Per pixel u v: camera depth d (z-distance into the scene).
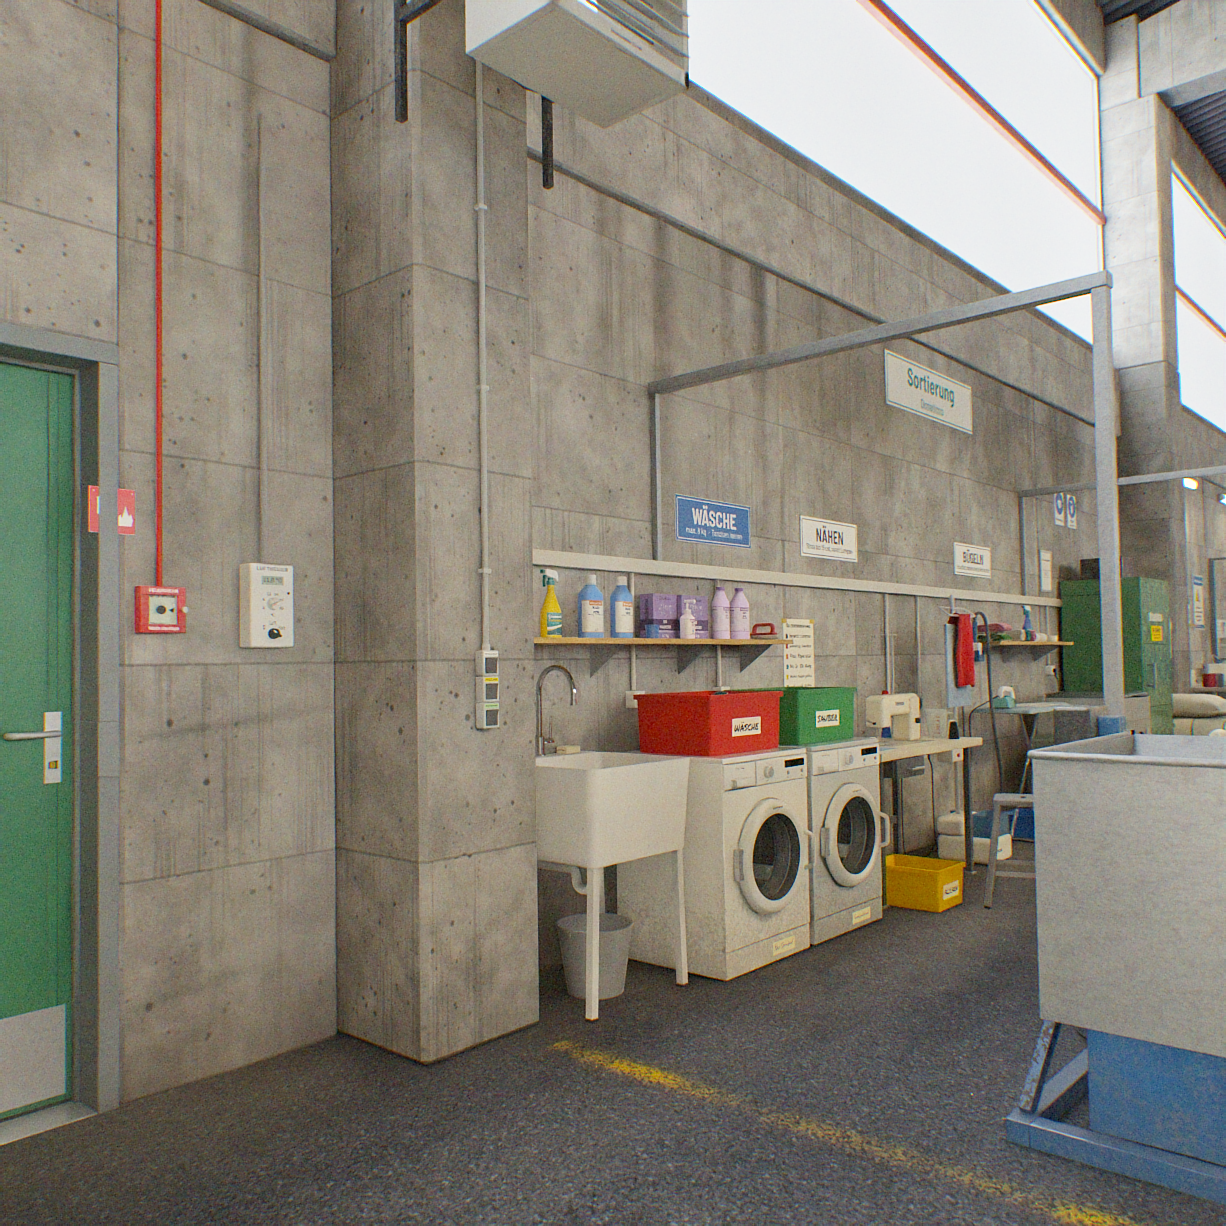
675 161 4.964
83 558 3.022
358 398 3.471
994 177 8.307
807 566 5.787
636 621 4.689
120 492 3.007
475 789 3.374
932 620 6.934
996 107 8.389
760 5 5.842
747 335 5.427
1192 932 2.409
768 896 4.146
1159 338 9.861
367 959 3.392
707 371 4.574
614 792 3.648
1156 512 9.852
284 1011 3.337
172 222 3.153
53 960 2.968
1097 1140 2.519
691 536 5.000
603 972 3.806
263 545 3.309
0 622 2.897
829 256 6.018
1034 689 8.251
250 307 3.335
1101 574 3.482
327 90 3.577
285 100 3.455
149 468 3.075
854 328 6.280
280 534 3.386
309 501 3.469
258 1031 3.269
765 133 5.678
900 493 6.653
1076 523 9.126
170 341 3.136
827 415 6.007
